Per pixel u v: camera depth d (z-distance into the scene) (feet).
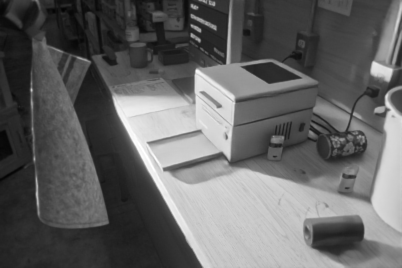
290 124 2.855
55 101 1.976
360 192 2.473
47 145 2.007
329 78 3.782
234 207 2.332
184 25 6.778
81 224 2.179
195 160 2.739
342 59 3.533
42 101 1.933
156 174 2.643
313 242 1.936
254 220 2.225
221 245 2.037
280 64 3.111
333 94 3.781
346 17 3.338
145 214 5.697
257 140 2.765
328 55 3.710
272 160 2.823
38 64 1.858
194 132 3.125
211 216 2.253
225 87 2.600
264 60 3.198
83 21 11.668
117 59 5.055
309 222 1.980
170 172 2.663
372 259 1.928
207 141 2.994
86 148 2.268
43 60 1.875
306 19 3.891
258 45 4.943
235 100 2.459
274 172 2.684
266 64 3.092
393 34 2.789
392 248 1.997
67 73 2.125
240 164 2.772
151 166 2.739
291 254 1.977
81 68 2.140
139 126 3.283
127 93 3.951
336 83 3.699
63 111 2.029
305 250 2.002
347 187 2.442
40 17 1.545
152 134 3.157
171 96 3.890
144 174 4.679
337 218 1.994
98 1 8.819
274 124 2.765
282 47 4.439
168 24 6.215
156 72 4.508
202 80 2.875
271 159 2.817
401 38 2.821
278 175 2.651
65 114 2.043
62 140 2.041
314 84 2.757
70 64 2.089
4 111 6.675
